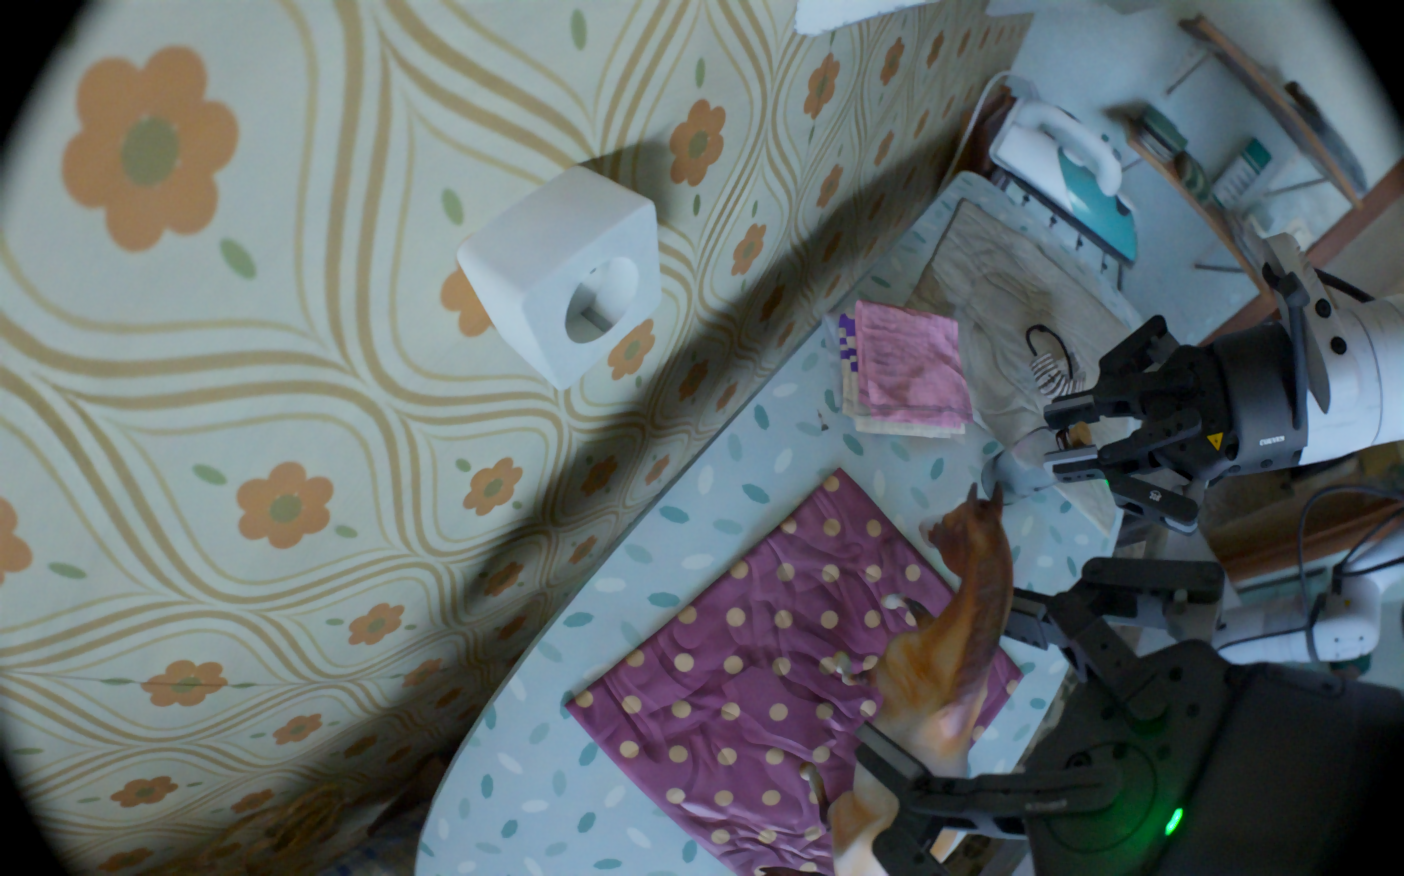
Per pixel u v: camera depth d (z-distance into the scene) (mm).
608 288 192
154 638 73
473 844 200
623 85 142
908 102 376
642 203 149
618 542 284
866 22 211
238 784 140
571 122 140
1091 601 114
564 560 490
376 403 153
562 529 425
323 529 158
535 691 246
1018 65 643
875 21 216
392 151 93
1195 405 138
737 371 561
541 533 388
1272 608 228
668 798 224
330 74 58
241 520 110
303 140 65
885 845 90
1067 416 223
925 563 280
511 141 126
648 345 327
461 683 452
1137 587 97
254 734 151
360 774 332
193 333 65
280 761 185
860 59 246
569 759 231
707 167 229
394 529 208
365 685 260
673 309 320
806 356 333
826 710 247
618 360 306
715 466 301
